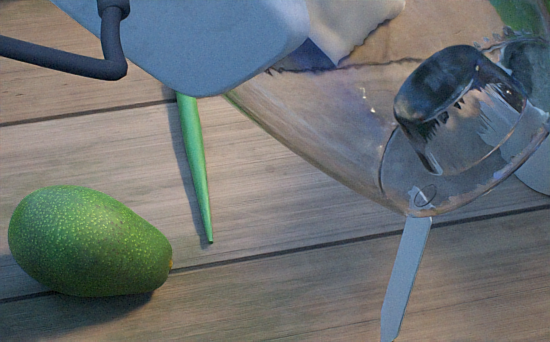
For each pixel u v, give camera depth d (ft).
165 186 2.856
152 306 2.669
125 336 2.620
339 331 2.677
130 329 2.631
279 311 2.691
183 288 2.702
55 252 2.528
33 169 2.849
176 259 2.744
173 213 2.815
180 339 2.628
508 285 2.787
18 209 2.579
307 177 2.910
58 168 2.857
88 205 2.553
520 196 2.937
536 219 2.902
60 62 1.061
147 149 2.913
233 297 2.701
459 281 2.781
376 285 2.754
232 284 2.720
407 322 2.706
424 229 2.388
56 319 2.628
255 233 2.804
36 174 2.841
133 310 2.658
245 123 2.987
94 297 2.668
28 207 2.560
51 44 3.074
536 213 2.912
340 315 2.700
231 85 1.282
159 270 2.619
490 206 2.912
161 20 1.220
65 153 2.884
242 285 2.721
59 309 2.643
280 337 2.654
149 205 2.821
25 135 2.903
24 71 3.016
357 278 2.760
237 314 2.677
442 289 2.764
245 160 2.922
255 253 2.773
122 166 2.878
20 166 2.850
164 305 2.673
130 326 2.635
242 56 1.256
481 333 2.708
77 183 2.838
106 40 1.087
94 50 3.076
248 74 1.273
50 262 2.536
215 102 3.016
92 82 3.016
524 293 2.779
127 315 2.650
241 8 1.218
